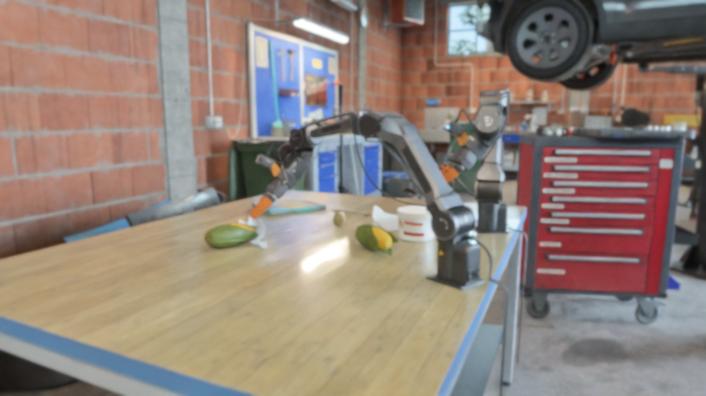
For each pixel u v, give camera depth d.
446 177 1.151
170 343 0.694
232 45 4.347
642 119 7.451
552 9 4.160
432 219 0.941
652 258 2.300
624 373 1.947
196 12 3.872
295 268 1.051
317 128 1.186
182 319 0.779
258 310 0.817
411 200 1.935
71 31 2.853
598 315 2.541
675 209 2.240
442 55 8.989
